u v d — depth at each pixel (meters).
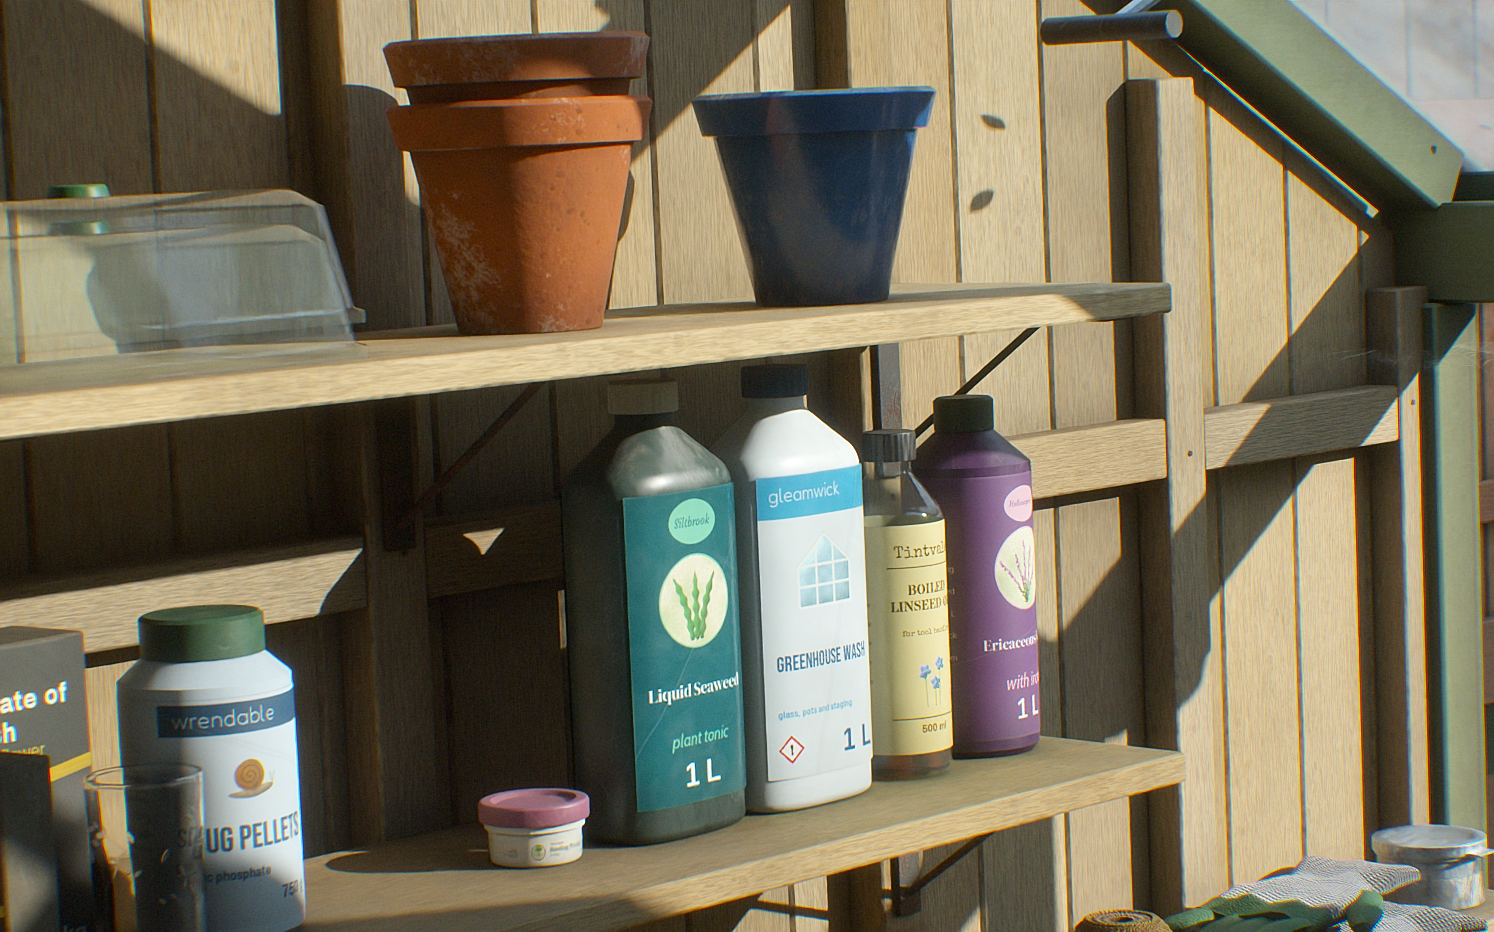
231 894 1.806
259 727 1.809
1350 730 2.837
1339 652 2.822
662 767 2.025
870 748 2.159
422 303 2.127
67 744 1.776
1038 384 2.542
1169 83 2.586
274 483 2.052
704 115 2.123
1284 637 2.768
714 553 2.050
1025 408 2.533
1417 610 2.842
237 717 1.801
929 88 2.127
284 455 2.057
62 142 1.939
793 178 2.101
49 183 1.934
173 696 1.795
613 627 2.014
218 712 1.797
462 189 1.936
